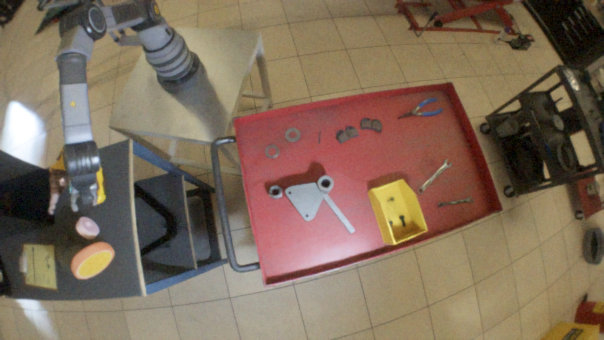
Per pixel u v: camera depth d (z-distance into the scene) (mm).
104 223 574
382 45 1856
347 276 1375
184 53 784
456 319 1313
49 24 1915
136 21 504
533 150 1467
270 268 621
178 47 742
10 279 474
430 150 734
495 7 1710
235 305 1297
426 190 698
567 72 921
